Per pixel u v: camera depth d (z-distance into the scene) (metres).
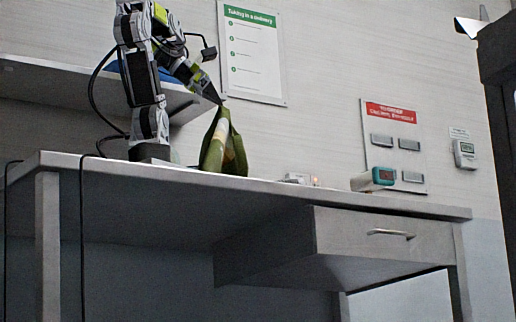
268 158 3.323
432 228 2.841
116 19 2.491
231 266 2.882
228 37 3.356
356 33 3.723
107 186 2.356
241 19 3.411
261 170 3.293
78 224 2.669
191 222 2.727
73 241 2.840
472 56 4.070
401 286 3.505
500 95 1.984
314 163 3.432
